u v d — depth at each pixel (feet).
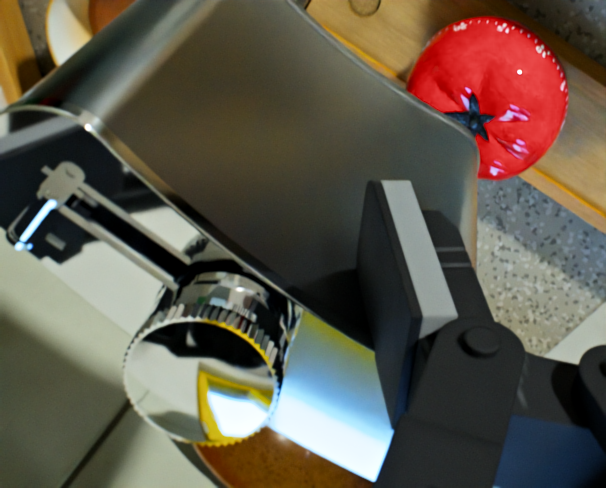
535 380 0.431
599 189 1.401
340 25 1.387
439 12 1.343
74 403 1.574
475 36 1.203
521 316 1.598
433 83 1.217
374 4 1.366
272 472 1.651
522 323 1.604
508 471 0.428
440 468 0.338
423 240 0.487
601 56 1.379
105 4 1.433
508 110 1.195
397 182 0.530
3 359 1.553
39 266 1.722
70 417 1.552
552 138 1.230
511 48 1.192
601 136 1.364
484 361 0.412
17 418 1.497
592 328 2.763
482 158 1.238
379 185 0.524
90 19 1.448
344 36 1.393
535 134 1.209
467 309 0.466
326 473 1.661
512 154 1.233
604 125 1.356
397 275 0.464
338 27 1.389
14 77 1.506
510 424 0.415
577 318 1.574
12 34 1.524
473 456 0.345
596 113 1.351
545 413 0.414
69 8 1.403
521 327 1.607
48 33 1.375
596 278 1.534
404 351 0.448
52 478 1.463
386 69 1.395
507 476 0.430
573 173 1.400
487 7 1.319
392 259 0.475
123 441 1.580
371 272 0.525
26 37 1.577
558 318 1.582
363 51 1.396
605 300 1.550
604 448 0.396
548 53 1.228
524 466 0.426
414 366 0.451
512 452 0.422
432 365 0.406
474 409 0.387
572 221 1.501
